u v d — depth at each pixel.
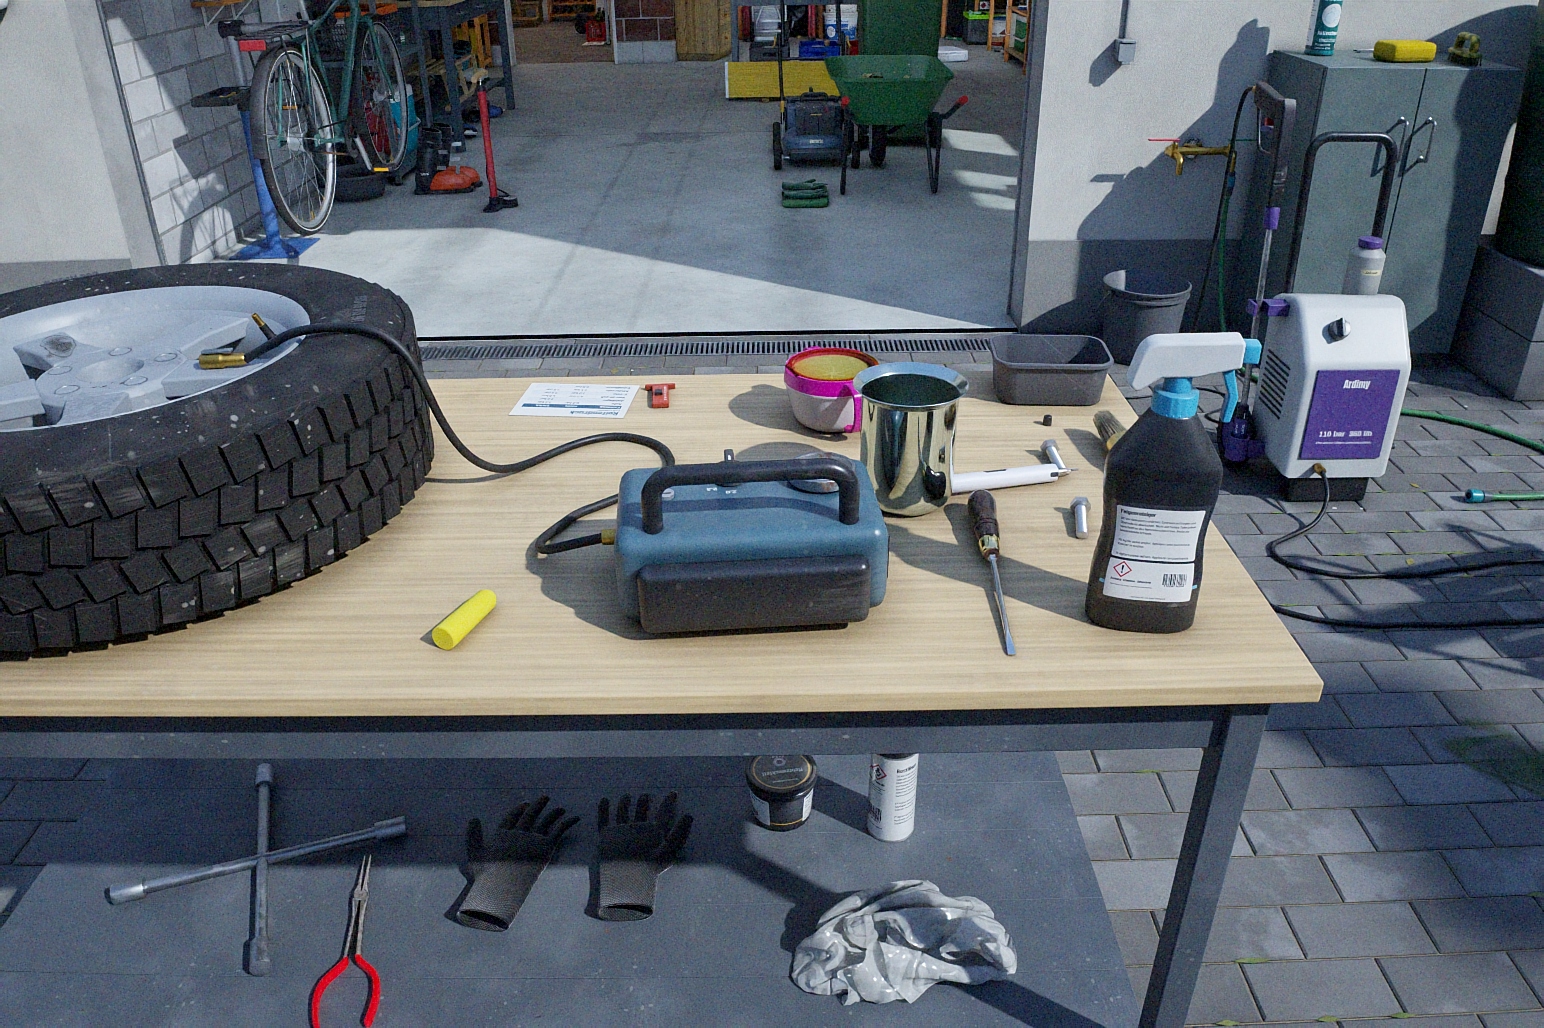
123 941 1.395
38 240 3.697
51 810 1.885
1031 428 1.376
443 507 1.220
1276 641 0.981
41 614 0.942
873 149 6.080
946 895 1.455
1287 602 2.394
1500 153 3.200
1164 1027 1.170
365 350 1.119
